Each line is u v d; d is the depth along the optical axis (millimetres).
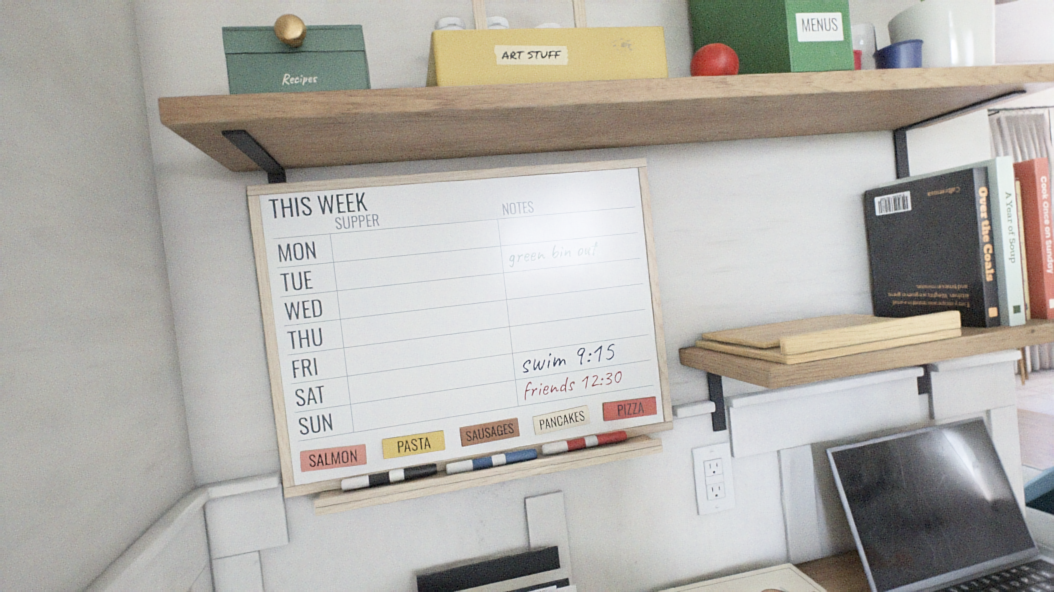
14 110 476
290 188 761
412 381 801
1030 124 4624
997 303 779
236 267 765
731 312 919
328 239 776
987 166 774
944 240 822
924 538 841
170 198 748
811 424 939
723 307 916
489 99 601
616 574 880
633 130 771
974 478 890
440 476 783
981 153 1020
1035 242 796
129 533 579
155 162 744
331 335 778
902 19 819
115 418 578
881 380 948
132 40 722
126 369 611
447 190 809
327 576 791
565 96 619
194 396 755
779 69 696
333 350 779
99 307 572
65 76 559
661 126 766
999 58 4504
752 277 926
